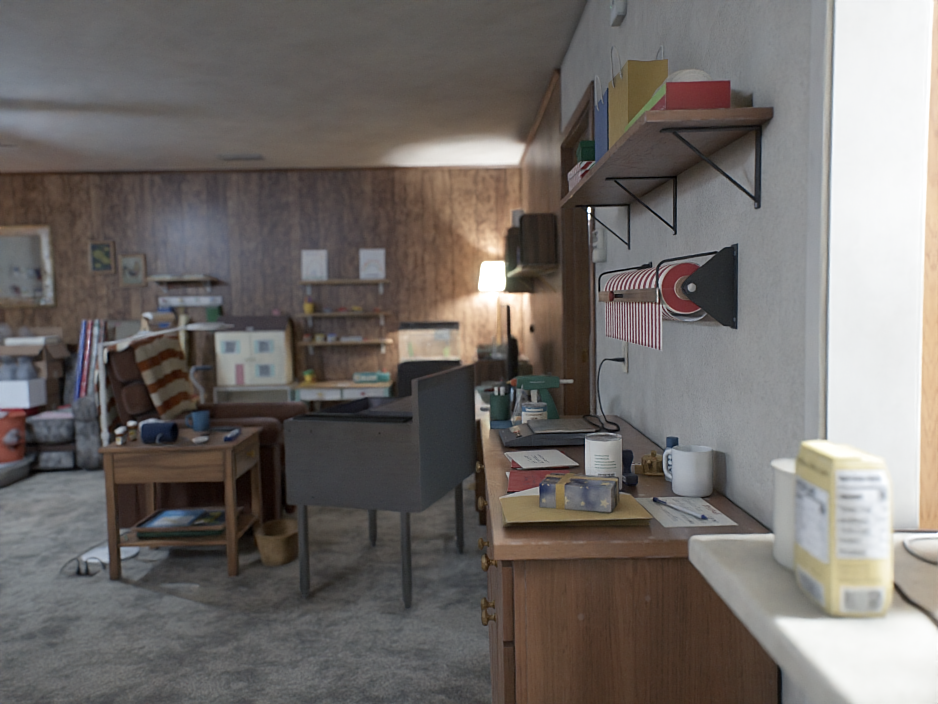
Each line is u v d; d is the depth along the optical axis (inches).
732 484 58.16
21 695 98.81
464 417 140.03
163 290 264.13
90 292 264.16
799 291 45.79
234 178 261.45
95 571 143.18
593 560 49.17
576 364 155.35
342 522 170.79
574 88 135.80
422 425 119.57
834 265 41.93
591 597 49.34
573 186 89.75
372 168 260.52
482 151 237.91
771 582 35.50
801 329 45.63
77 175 261.34
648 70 67.01
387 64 149.51
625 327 71.21
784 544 37.14
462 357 265.92
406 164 257.52
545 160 184.12
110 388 168.31
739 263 55.63
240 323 254.98
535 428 80.45
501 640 53.20
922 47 41.12
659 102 53.02
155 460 137.43
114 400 169.82
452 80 161.10
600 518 51.42
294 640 111.84
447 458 130.99
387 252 263.29
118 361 161.11
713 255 61.38
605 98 76.50
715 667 49.68
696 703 49.84
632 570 49.22
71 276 263.76
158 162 246.69
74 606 127.11
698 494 58.32
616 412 103.02
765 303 50.97
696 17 64.92
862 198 41.68
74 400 248.42
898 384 42.40
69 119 189.60
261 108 181.13
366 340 265.45
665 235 75.91
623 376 97.83
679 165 65.78
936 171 43.58
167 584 135.69
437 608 121.95
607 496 51.99
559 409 166.09
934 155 43.52
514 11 123.73
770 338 50.26
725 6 57.84
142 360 161.64
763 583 35.39
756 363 52.77
